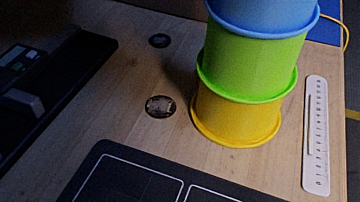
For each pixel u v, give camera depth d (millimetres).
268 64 251
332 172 315
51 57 380
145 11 496
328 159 321
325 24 492
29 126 312
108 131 334
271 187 300
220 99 292
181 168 305
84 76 365
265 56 244
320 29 482
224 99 289
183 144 328
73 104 358
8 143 297
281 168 315
